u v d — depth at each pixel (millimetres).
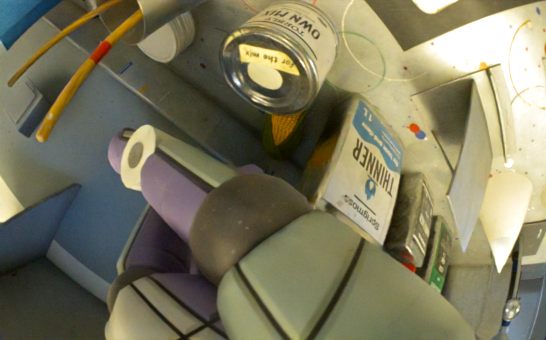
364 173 198
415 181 267
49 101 262
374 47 169
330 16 165
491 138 143
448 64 130
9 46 128
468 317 280
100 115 317
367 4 134
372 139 214
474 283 329
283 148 312
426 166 252
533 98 67
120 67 316
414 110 199
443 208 293
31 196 230
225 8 207
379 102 222
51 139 263
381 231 196
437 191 274
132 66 327
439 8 89
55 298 162
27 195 225
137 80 330
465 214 125
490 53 86
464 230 131
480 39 85
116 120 331
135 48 332
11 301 78
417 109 193
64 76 279
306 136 354
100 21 295
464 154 111
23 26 130
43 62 249
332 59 176
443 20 99
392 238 247
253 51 158
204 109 383
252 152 414
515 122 104
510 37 55
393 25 135
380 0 122
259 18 145
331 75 228
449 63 129
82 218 279
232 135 401
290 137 288
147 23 134
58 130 272
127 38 166
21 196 216
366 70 197
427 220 260
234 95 354
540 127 73
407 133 231
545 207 92
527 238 158
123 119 338
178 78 367
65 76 281
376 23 146
